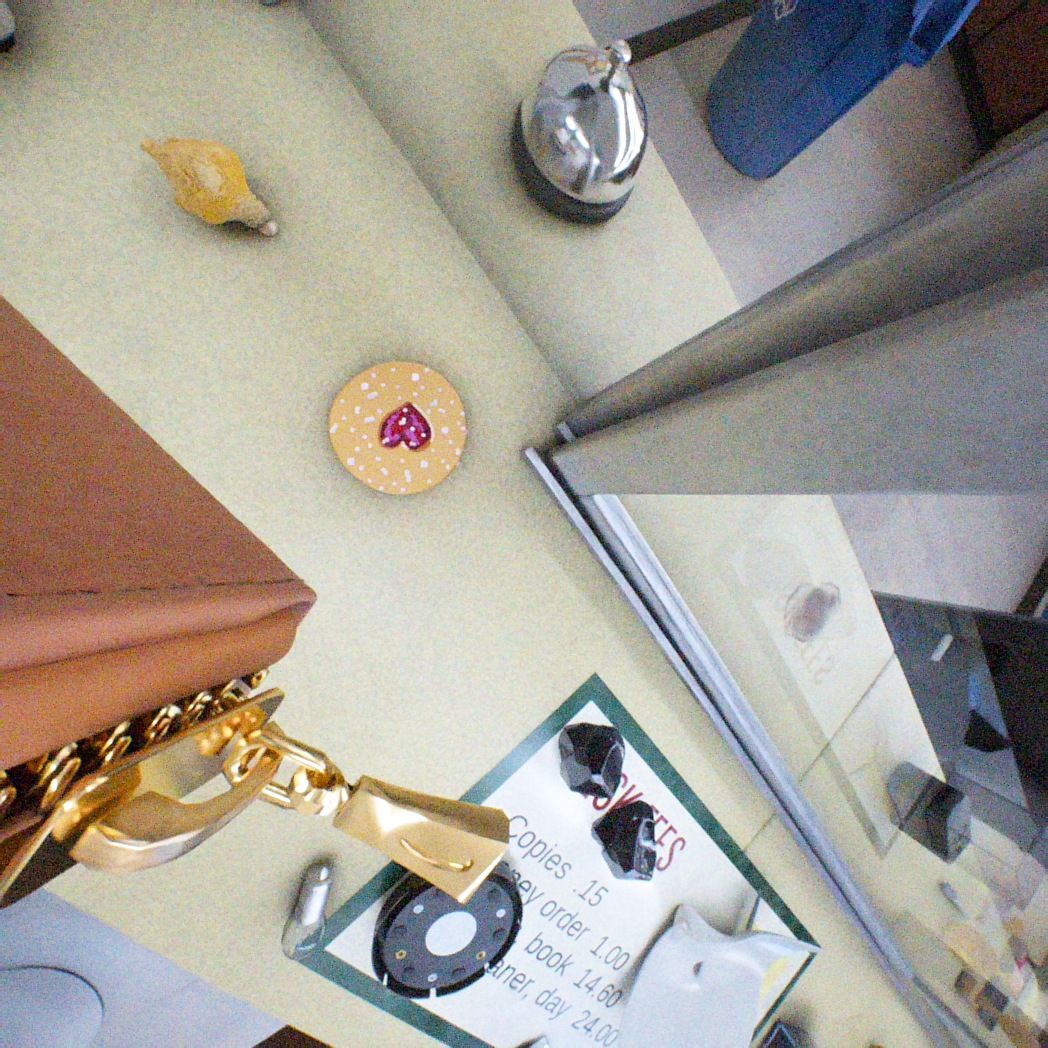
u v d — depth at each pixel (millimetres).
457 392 194
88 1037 299
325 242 169
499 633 210
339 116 167
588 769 198
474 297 193
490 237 193
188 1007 334
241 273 160
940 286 52
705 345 97
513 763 217
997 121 1787
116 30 138
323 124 165
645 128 175
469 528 201
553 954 237
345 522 181
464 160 186
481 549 203
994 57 1669
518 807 220
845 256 70
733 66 1162
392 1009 204
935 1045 456
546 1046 233
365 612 187
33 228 135
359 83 168
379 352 181
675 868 265
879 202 1661
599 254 213
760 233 1433
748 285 1427
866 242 68
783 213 1467
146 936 163
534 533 212
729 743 259
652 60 1235
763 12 1035
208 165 130
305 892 172
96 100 138
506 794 217
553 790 227
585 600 225
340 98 166
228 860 173
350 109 168
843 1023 368
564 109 160
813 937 333
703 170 1329
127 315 148
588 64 154
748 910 297
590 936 245
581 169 175
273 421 168
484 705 210
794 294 72
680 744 257
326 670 183
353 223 172
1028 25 1543
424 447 178
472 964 201
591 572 225
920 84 1726
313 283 169
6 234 133
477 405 197
